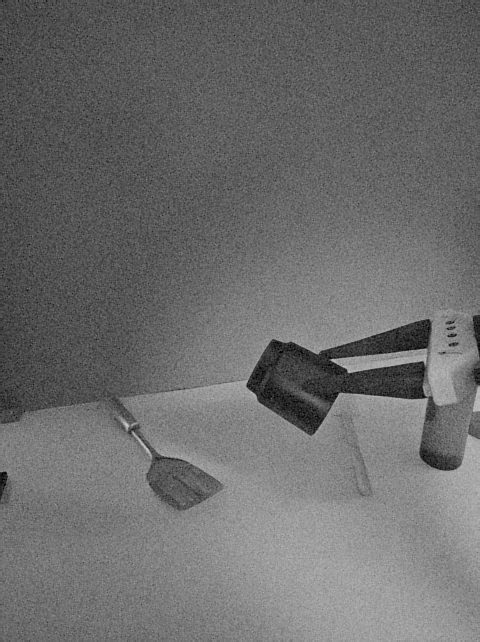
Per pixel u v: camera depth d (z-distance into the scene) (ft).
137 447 2.454
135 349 2.809
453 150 2.839
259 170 2.589
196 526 1.961
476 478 2.200
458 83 2.689
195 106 2.386
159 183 2.482
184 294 2.754
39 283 2.523
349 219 2.838
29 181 2.326
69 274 2.544
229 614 1.611
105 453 2.414
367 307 3.114
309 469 2.271
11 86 2.164
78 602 1.665
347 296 3.043
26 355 2.655
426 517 1.987
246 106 2.447
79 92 2.237
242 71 2.380
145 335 2.790
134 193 2.470
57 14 2.107
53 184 2.358
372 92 2.585
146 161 2.425
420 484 2.167
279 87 2.453
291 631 1.554
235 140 2.497
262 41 2.352
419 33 2.531
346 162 2.698
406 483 2.174
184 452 2.407
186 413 2.736
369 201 2.827
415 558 1.803
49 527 1.977
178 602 1.654
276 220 2.723
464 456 2.344
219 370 3.012
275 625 1.573
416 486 2.155
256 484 2.182
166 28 2.229
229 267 2.761
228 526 1.958
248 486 2.171
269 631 1.555
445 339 1.377
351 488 2.149
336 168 2.696
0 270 2.449
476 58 2.661
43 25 2.110
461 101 2.734
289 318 2.996
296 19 2.354
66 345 2.692
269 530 1.935
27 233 2.414
